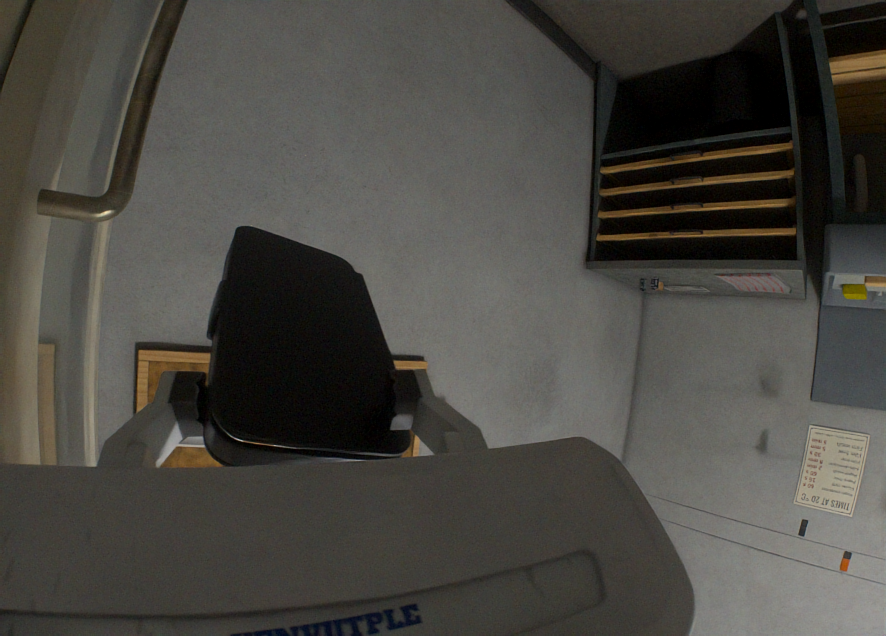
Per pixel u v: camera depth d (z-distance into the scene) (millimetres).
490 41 1066
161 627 61
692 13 1062
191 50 573
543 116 1255
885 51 703
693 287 1483
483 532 97
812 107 1279
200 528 79
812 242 1319
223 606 67
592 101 1470
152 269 587
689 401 1676
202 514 81
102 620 57
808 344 1320
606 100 1474
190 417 119
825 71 811
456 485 107
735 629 1352
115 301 551
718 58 1231
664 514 1694
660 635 73
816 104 1265
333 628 72
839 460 1182
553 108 1291
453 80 987
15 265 112
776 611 1247
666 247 1417
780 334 1406
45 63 103
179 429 120
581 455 125
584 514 107
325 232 800
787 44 1031
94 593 59
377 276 893
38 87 103
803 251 951
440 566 87
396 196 907
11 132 99
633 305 1806
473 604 84
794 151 939
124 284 558
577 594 90
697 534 1565
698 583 1518
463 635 77
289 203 742
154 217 580
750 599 1338
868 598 999
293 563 79
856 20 826
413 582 83
